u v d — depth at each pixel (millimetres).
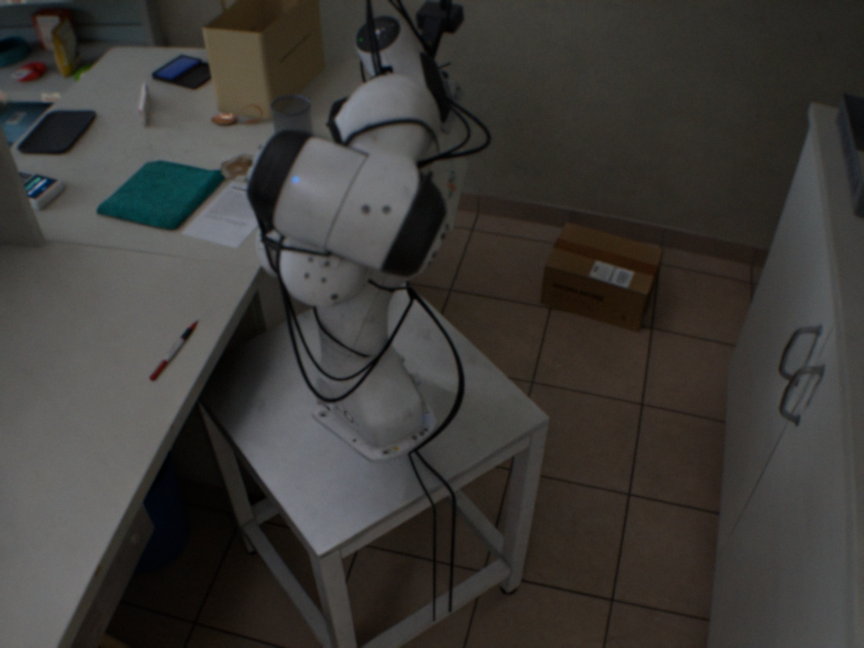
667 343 2383
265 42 1620
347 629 1548
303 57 1791
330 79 1866
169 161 1693
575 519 2053
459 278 2558
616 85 2237
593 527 2038
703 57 2084
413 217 854
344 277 947
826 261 1347
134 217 1564
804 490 1264
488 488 2113
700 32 2028
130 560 1277
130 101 1859
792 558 1254
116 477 1223
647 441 2183
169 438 1281
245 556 2020
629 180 2481
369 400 1369
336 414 1445
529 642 1872
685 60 2109
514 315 2459
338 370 1366
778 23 1932
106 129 1790
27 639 1073
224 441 1676
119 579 1252
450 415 1325
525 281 2544
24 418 1296
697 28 2022
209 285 1456
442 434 1433
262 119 1772
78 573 1131
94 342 1387
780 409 1367
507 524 1730
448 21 1270
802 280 1506
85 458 1245
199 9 2366
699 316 2446
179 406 1297
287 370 1528
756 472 1633
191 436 1986
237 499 1831
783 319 1623
